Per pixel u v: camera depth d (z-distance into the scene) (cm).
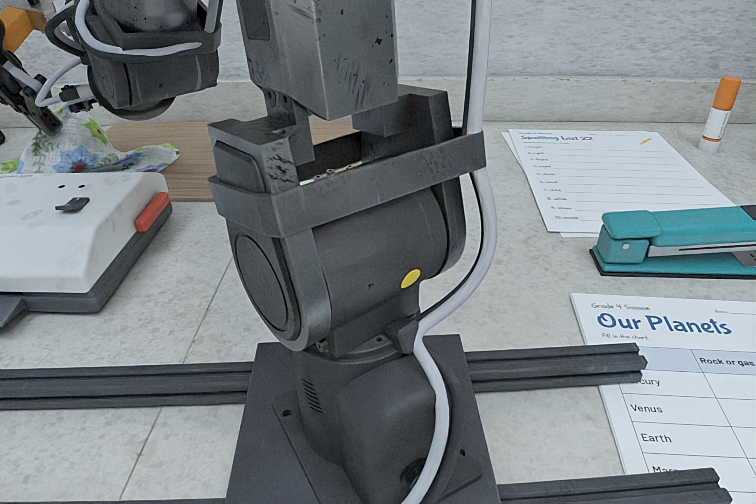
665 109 73.9
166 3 28.2
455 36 71.6
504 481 28.3
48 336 38.8
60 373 32.5
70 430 31.5
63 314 40.9
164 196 49.3
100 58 30.9
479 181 19.6
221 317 40.4
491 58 73.1
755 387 33.0
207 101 75.9
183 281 44.4
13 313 38.5
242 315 40.6
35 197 43.9
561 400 32.9
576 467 28.9
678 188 56.8
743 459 28.6
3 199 43.7
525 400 33.0
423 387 20.6
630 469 28.4
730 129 72.7
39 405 32.2
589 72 73.7
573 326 38.7
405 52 73.1
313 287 17.2
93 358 36.8
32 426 31.7
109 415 32.5
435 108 19.0
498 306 40.9
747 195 55.7
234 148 16.7
